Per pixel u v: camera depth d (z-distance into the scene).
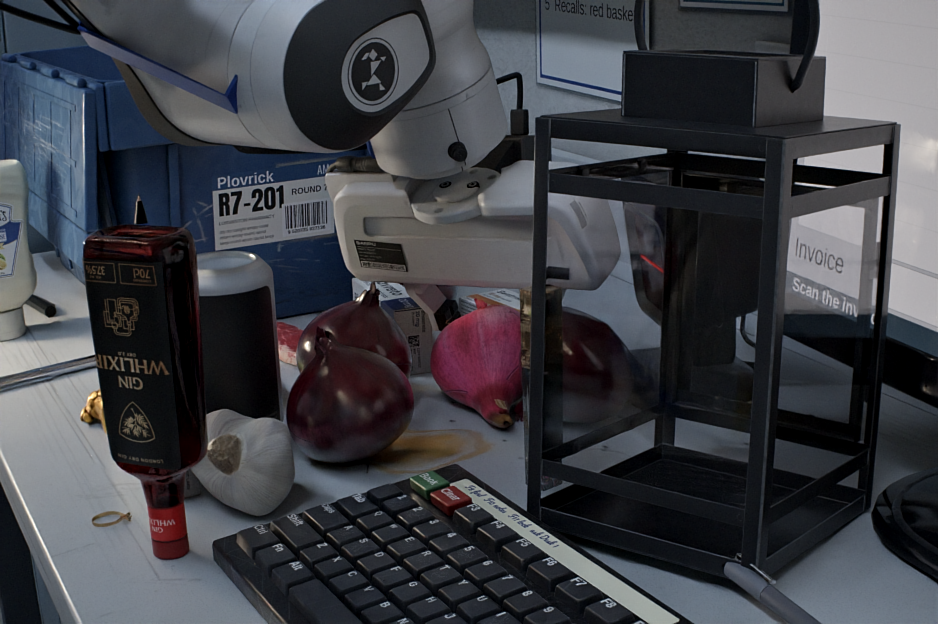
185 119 0.839
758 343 0.662
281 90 0.769
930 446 0.882
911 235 0.761
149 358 0.711
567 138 0.707
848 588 0.703
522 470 0.868
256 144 0.830
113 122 1.056
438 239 0.951
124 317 0.709
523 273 0.935
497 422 0.923
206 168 1.122
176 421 0.721
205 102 0.814
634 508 0.791
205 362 0.870
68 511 0.825
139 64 0.813
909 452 0.873
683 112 0.699
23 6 1.434
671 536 0.750
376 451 0.865
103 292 0.709
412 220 0.955
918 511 0.756
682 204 0.674
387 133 0.880
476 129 0.880
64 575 0.743
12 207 1.144
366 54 0.779
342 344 0.948
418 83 0.812
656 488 0.715
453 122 0.870
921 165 0.750
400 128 0.872
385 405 0.853
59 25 0.805
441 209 0.928
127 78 0.842
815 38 0.686
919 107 0.748
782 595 0.665
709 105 0.689
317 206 1.180
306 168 1.164
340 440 0.849
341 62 0.767
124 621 0.692
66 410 0.997
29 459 0.907
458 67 0.861
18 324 1.175
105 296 0.709
